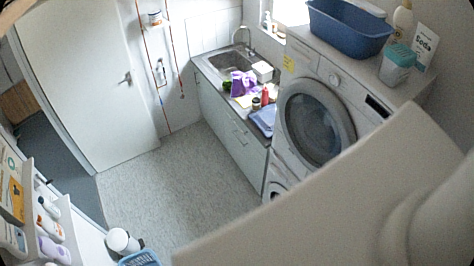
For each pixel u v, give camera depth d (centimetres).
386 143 26.2
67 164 256.3
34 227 59.1
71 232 93.3
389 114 67.8
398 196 21.4
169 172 252.9
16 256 45.4
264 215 21.3
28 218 60.8
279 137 146.2
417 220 15.1
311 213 21.2
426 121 28.6
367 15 86.1
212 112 248.8
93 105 191.8
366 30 89.9
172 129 285.9
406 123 28.4
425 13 76.4
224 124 229.6
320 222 20.5
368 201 21.5
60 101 167.6
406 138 26.6
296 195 22.5
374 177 23.2
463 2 51.6
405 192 21.6
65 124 184.7
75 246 88.7
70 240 90.3
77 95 175.3
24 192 67.9
